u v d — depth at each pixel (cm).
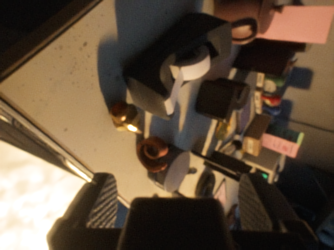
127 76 25.7
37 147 63.9
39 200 42.1
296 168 138.8
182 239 6.3
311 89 91.5
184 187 52.6
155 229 6.6
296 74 90.1
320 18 37.3
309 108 99.1
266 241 8.8
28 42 19.5
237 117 64.9
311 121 104.0
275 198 11.9
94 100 24.6
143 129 33.1
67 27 20.2
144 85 24.1
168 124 38.1
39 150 63.1
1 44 23.3
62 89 21.3
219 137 57.8
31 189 40.1
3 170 35.5
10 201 38.0
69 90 21.9
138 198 7.9
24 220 41.1
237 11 33.8
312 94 93.0
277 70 46.3
